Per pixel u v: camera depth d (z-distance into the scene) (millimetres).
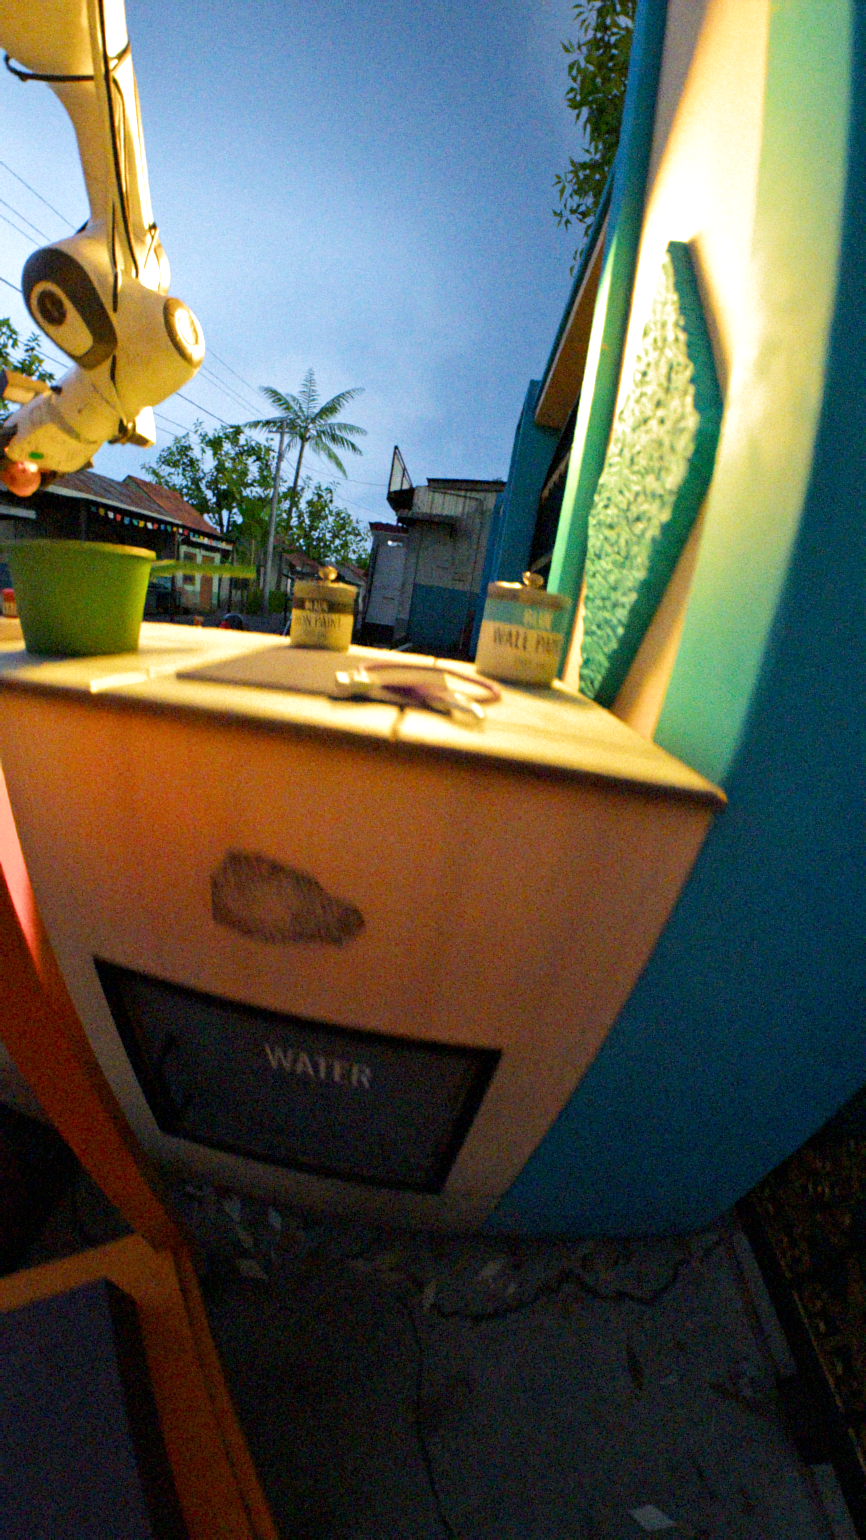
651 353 456
